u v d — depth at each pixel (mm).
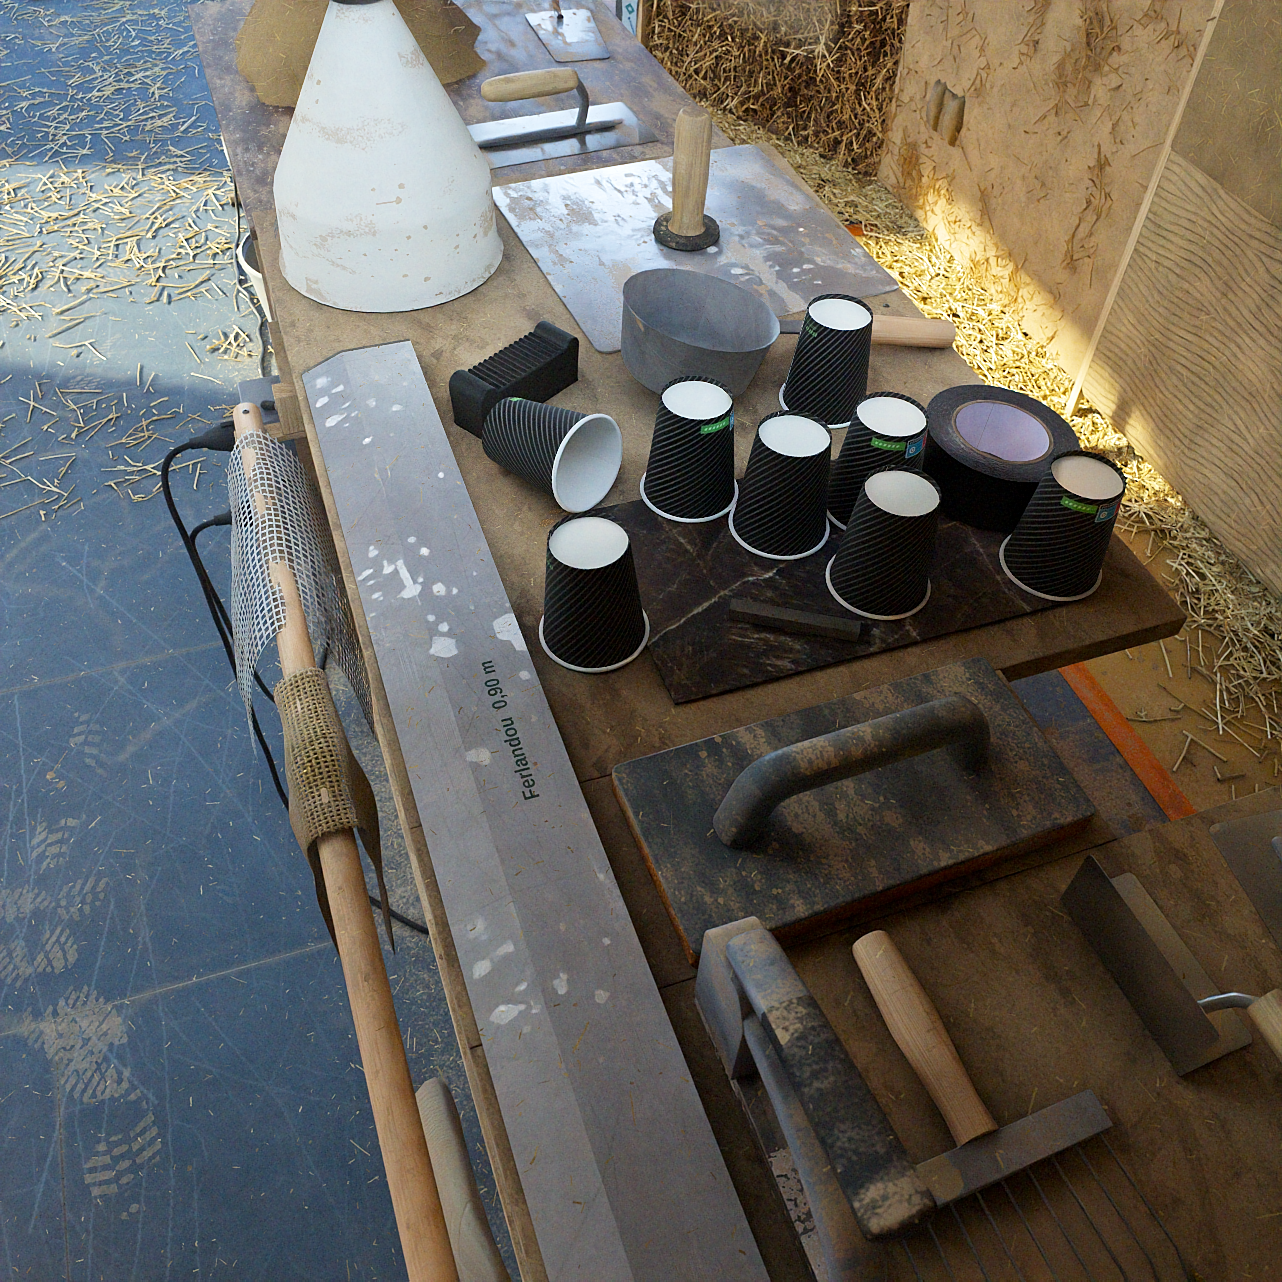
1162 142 1983
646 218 1227
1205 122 1873
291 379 1238
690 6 3157
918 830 716
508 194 1251
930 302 2687
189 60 3430
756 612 843
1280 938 699
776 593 871
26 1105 1423
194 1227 1341
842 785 736
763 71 3054
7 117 3152
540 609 856
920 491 820
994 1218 589
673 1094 608
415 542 871
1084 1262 562
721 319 1050
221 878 1645
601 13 1733
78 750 1778
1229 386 1971
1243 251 1875
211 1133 1413
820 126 3038
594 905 679
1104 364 2268
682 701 800
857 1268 511
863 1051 646
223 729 1816
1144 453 2218
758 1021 557
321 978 1553
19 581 2006
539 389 1002
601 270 1156
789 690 814
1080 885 686
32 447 2241
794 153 3121
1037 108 2305
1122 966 666
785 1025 517
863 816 721
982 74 2443
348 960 723
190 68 3392
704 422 857
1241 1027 659
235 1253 1324
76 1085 1443
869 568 832
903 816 722
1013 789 738
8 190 2892
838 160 3075
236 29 1654
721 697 808
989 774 745
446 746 755
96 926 1587
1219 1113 628
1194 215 1953
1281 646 2009
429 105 1029
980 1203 594
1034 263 2433
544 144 1442
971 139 2531
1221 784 1817
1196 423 2065
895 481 826
